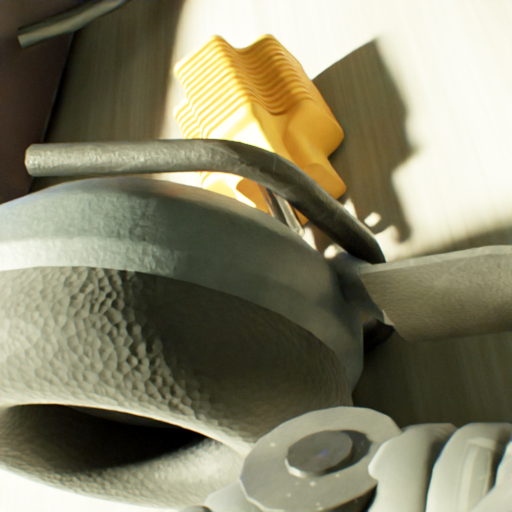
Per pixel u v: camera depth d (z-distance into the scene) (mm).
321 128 217
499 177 185
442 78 213
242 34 286
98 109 327
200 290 132
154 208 136
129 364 125
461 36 216
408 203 199
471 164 192
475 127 197
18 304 129
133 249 132
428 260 130
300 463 70
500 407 157
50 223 137
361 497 65
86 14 324
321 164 205
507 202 180
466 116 201
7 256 138
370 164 214
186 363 125
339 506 65
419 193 198
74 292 128
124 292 128
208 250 133
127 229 133
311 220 145
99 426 179
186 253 132
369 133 220
